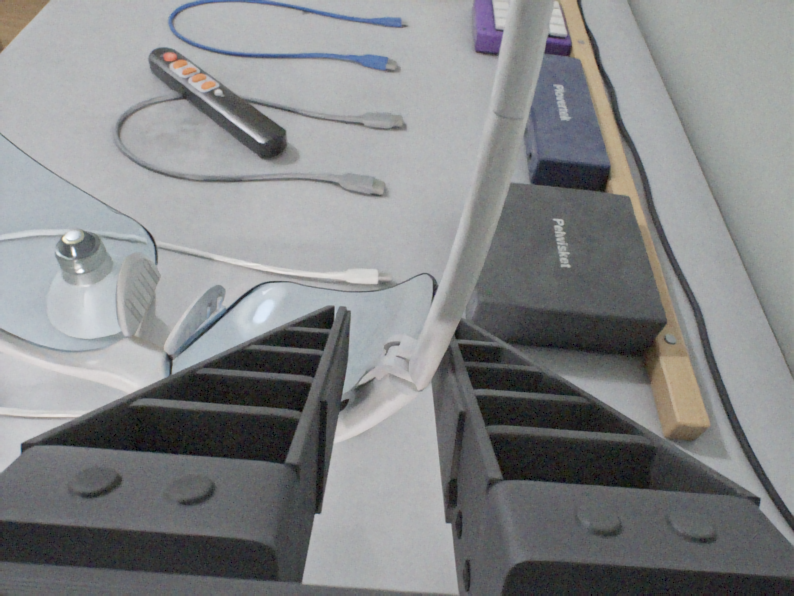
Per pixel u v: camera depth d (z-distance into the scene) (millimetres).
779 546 58
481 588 64
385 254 429
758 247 462
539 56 62
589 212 417
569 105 524
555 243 393
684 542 57
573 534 57
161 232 422
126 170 459
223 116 491
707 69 564
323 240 432
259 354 100
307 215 447
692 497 64
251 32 609
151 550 53
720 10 551
